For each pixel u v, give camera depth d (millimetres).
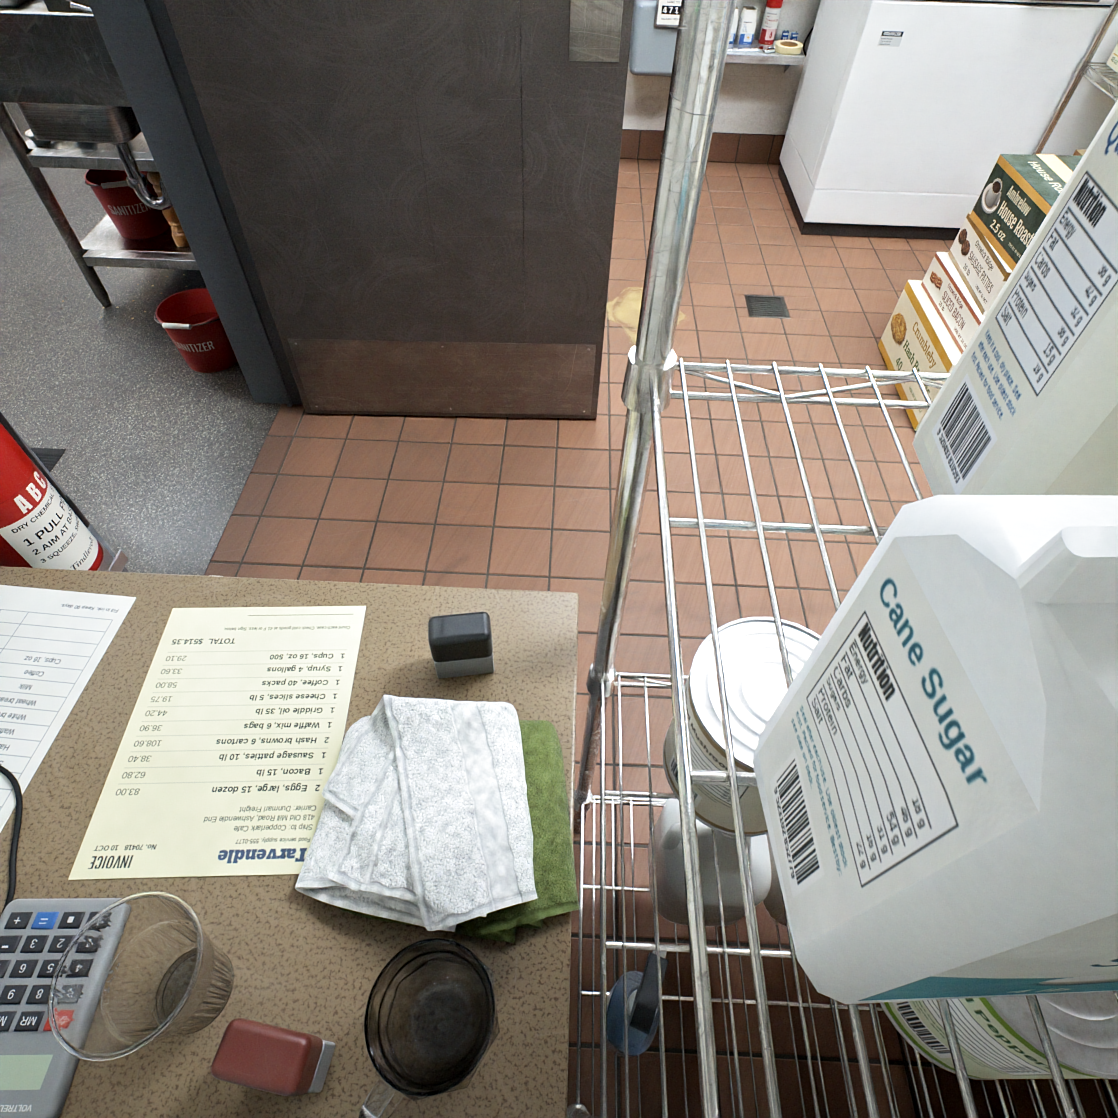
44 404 2098
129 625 749
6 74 1483
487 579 1714
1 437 810
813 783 217
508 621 761
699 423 2097
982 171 2617
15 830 608
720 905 665
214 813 624
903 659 161
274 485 1904
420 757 602
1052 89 2397
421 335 1857
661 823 1001
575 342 1871
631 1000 816
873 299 2555
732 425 2094
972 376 343
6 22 1408
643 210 2971
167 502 1854
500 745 600
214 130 1460
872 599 173
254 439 2016
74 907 564
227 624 751
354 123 1447
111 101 1516
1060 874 121
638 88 3073
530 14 1296
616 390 2190
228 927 568
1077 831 116
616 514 585
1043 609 116
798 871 228
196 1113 493
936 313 2046
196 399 2125
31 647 728
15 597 768
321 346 1886
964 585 136
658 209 381
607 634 732
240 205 1585
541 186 1545
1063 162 1769
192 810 625
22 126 3420
